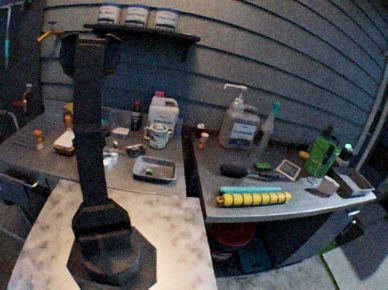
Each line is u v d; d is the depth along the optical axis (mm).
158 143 796
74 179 516
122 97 924
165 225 437
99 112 223
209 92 959
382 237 1297
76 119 207
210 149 918
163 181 618
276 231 1213
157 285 284
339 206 660
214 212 546
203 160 812
